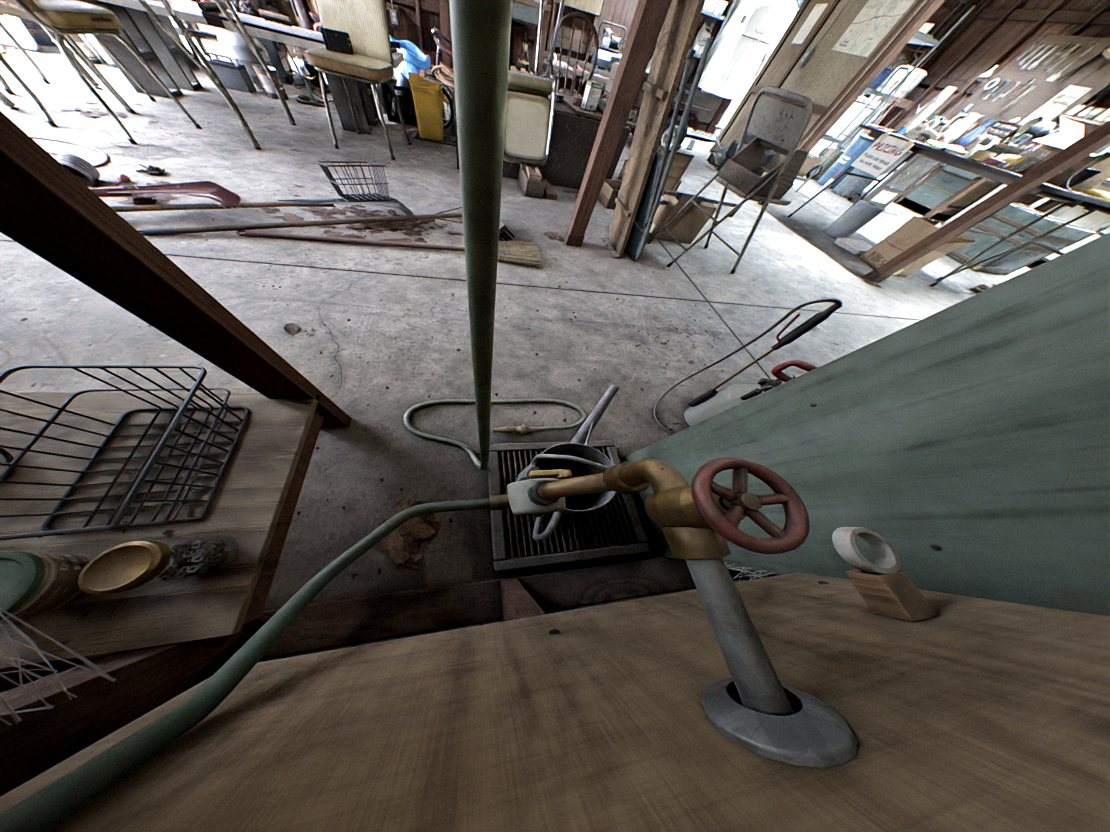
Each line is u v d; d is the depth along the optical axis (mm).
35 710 260
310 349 933
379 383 902
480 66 81
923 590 280
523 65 4259
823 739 116
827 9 2955
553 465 782
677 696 157
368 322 1048
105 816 117
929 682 150
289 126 2024
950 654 172
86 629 376
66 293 896
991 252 2856
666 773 112
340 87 1964
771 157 3388
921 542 296
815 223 2976
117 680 319
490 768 122
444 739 142
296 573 595
